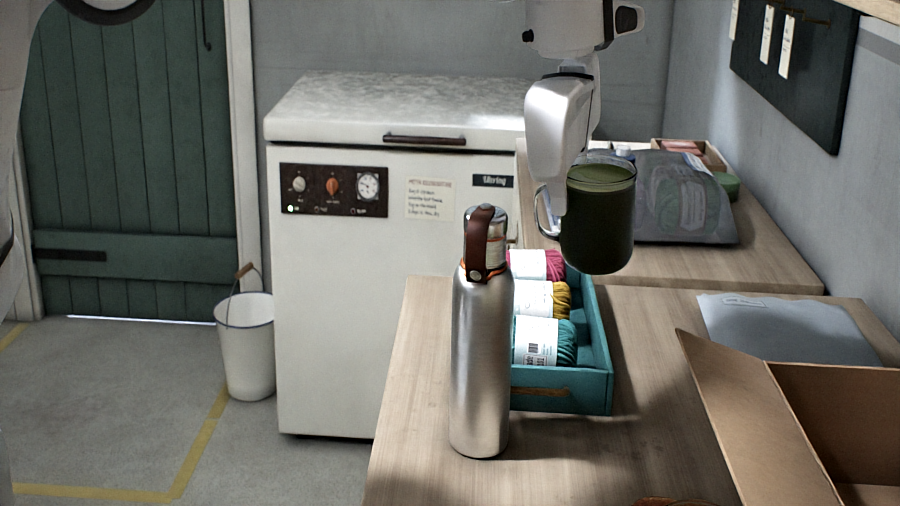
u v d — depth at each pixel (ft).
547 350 3.557
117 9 2.064
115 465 8.612
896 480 3.090
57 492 8.225
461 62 9.890
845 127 4.917
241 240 10.711
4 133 2.270
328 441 9.046
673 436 3.398
